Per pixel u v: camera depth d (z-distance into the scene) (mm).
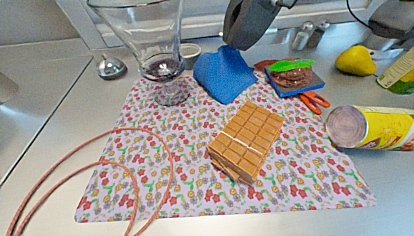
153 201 211
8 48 459
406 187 214
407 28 348
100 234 192
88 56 512
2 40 452
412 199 204
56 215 208
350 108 228
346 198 205
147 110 329
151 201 211
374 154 247
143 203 210
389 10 371
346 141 231
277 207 201
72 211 210
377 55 419
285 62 339
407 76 306
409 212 195
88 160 260
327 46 493
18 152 276
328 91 351
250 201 207
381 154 247
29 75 448
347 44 497
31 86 410
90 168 250
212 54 305
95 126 309
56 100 368
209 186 221
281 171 232
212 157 241
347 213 197
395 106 313
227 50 343
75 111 340
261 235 185
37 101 368
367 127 200
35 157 268
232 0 273
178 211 202
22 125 319
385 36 391
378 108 220
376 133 200
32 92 393
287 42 520
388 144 207
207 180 227
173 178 231
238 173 201
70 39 469
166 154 258
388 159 241
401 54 444
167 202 210
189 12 412
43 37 462
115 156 259
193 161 248
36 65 485
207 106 329
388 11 373
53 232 195
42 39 466
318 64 426
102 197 217
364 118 206
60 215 208
